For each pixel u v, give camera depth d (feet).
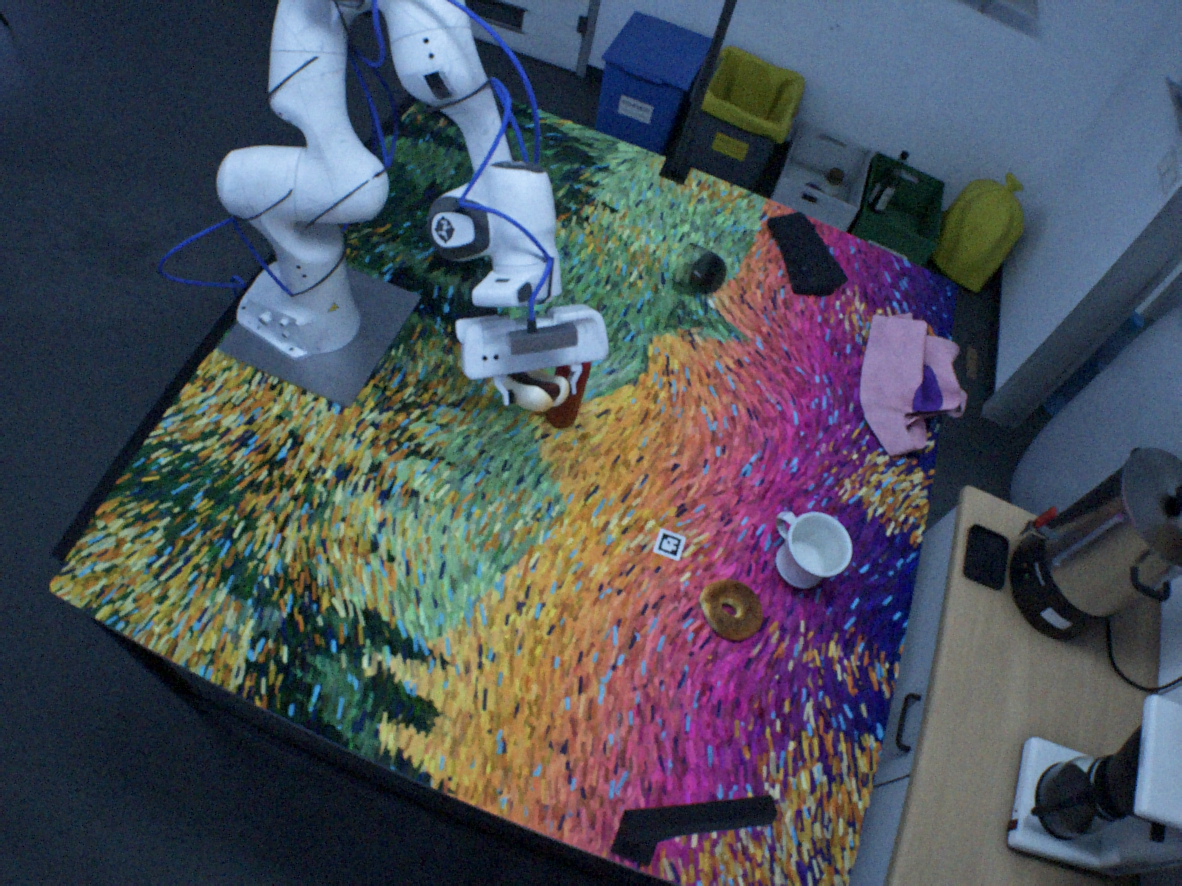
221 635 3.862
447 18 3.322
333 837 5.957
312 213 3.840
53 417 7.206
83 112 9.239
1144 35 7.637
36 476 6.888
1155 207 6.657
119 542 3.979
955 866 3.792
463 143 5.838
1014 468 8.949
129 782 5.817
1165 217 6.359
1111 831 3.774
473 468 4.569
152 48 10.027
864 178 9.865
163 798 5.820
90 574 3.864
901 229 9.521
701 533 4.617
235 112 9.604
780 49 9.700
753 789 3.952
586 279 5.383
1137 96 7.612
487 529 4.405
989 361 9.654
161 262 4.116
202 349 4.641
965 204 9.566
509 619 4.183
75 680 6.108
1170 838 3.306
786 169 10.705
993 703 4.287
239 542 4.114
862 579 4.648
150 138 9.174
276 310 4.517
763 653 4.325
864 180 9.841
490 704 3.951
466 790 3.725
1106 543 3.895
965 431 9.076
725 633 4.280
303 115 3.613
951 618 4.513
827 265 5.672
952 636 4.453
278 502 4.262
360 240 5.227
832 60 9.560
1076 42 8.086
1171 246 6.545
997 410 9.064
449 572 4.249
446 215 3.551
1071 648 4.544
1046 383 8.458
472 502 4.467
